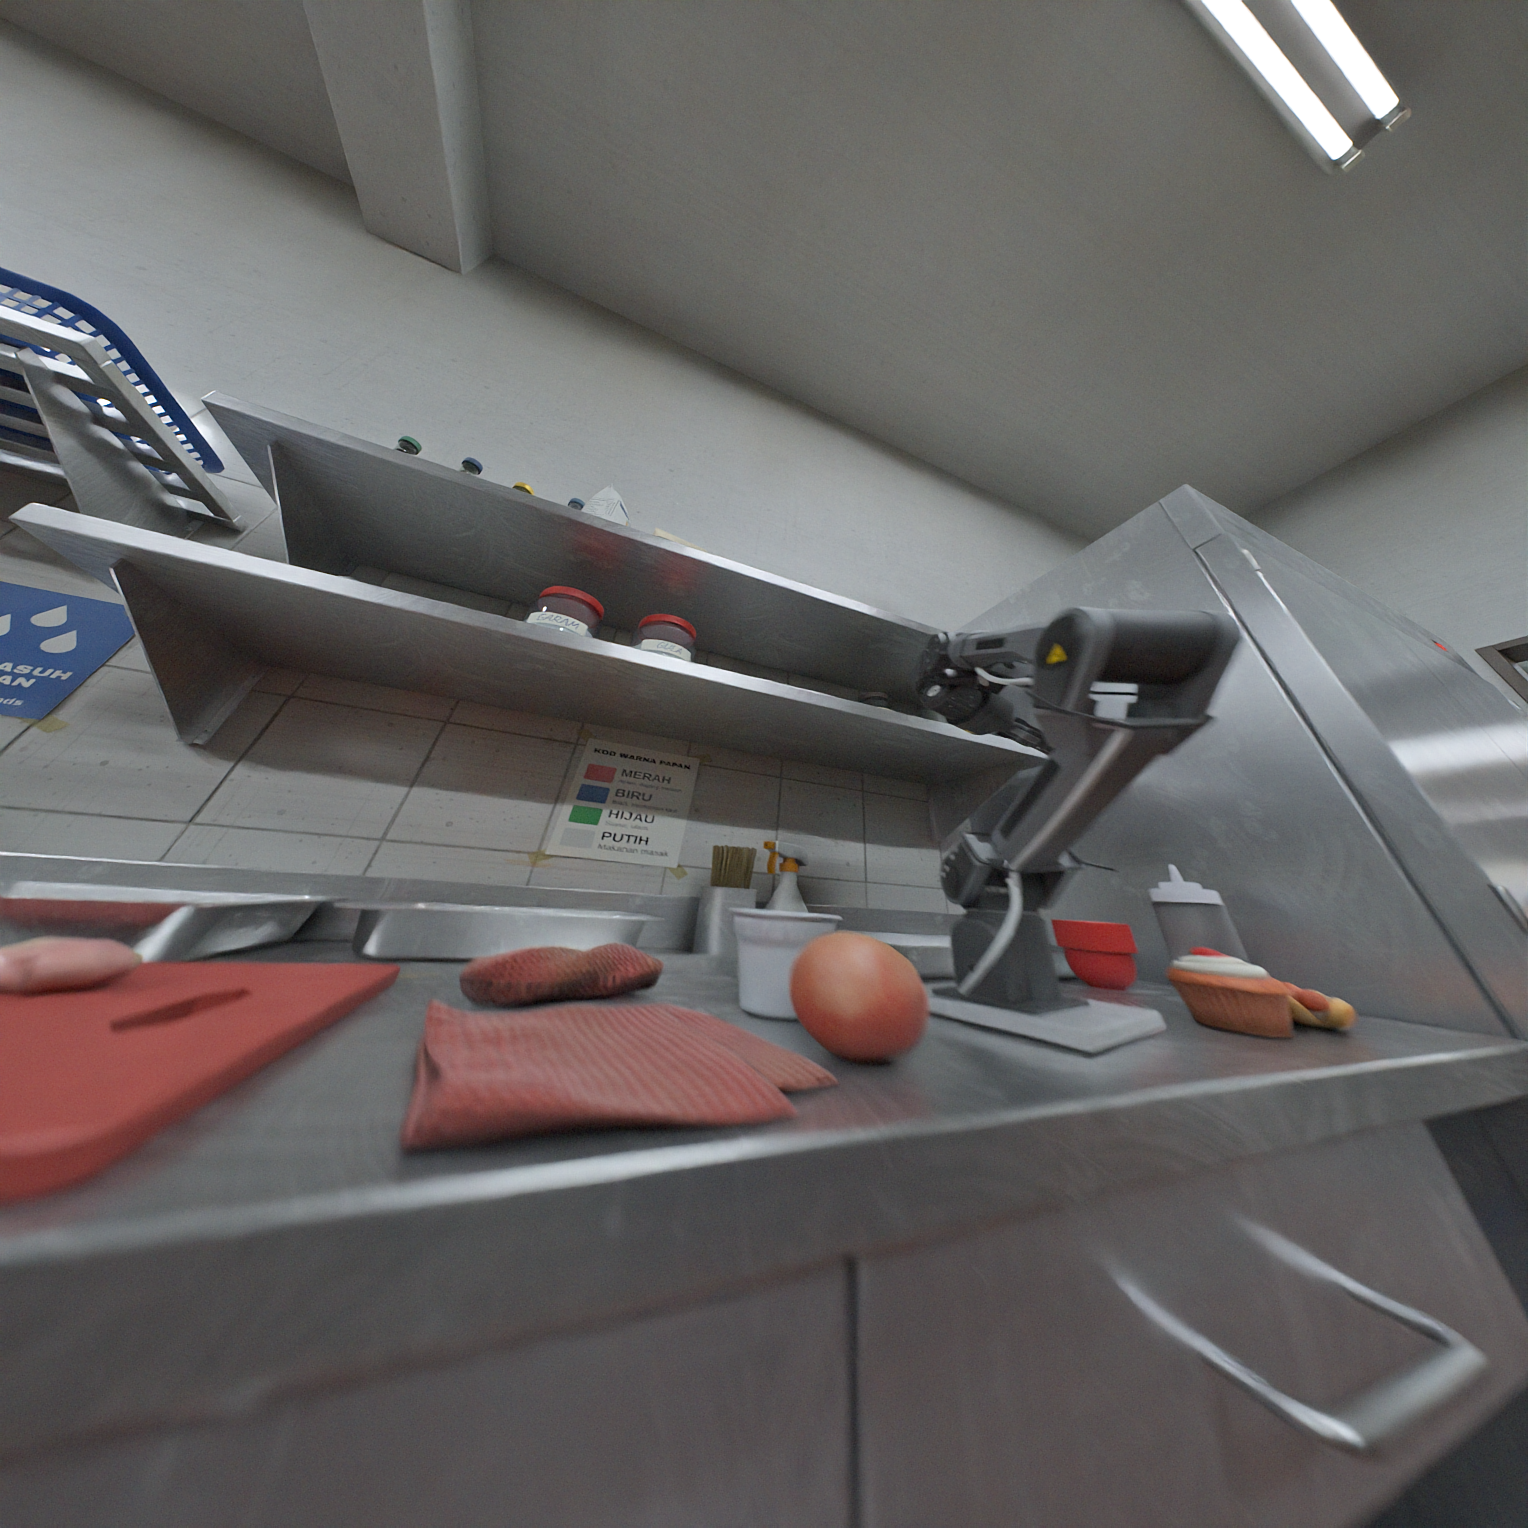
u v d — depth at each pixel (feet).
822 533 4.612
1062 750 0.982
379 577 2.607
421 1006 0.935
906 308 4.891
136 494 2.059
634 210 4.313
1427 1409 0.538
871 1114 0.573
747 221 4.338
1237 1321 0.630
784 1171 0.481
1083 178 3.963
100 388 1.726
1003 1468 0.467
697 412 4.770
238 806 1.908
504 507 2.130
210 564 1.474
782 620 2.847
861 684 3.597
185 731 1.882
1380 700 2.031
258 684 2.138
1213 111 3.599
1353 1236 0.772
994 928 1.170
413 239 4.077
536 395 3.893
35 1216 0.327
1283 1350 0.635
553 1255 0.391
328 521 2.281
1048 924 2.721
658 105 3.732
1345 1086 0.885
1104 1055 0.895
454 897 1.984
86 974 0.728
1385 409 5.540
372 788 2.119
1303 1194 0.773
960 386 5.582
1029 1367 0.515
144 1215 0.334
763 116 3.752
